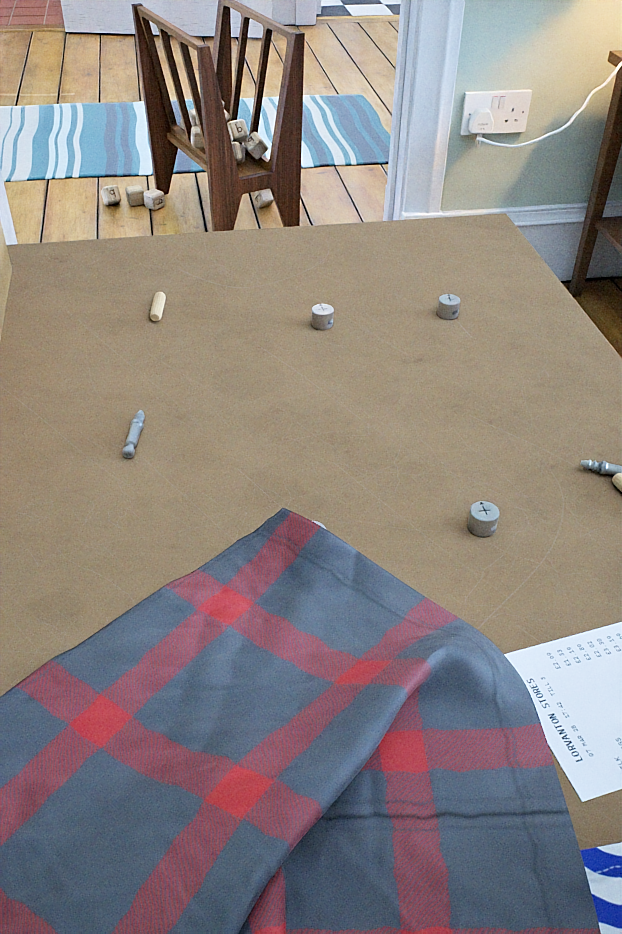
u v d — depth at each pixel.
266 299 0.620
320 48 3.649
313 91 3.229
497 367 0.561
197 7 3.653
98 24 3.707
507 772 0.342
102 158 2.698
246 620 0.397
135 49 3.590
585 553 0.436
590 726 0.361
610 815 0.332
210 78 1.964
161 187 2.493
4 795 0.331
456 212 2.003
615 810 0.334
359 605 0.405
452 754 0.348
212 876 0.288
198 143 2.240
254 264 0.659
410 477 0.478
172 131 2.398
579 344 0.583
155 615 0.399
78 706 0.361
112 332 0.583
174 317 0.599
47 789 0.333
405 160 1.902
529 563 0.431
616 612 0.408
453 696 0.364
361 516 0.454
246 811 0.304
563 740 0.355
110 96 3.145
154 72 2.292
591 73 1.850
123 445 0.494
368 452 0.493
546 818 0.329
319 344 0.577
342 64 3.487
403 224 0.716
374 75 3.388
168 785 0.324
